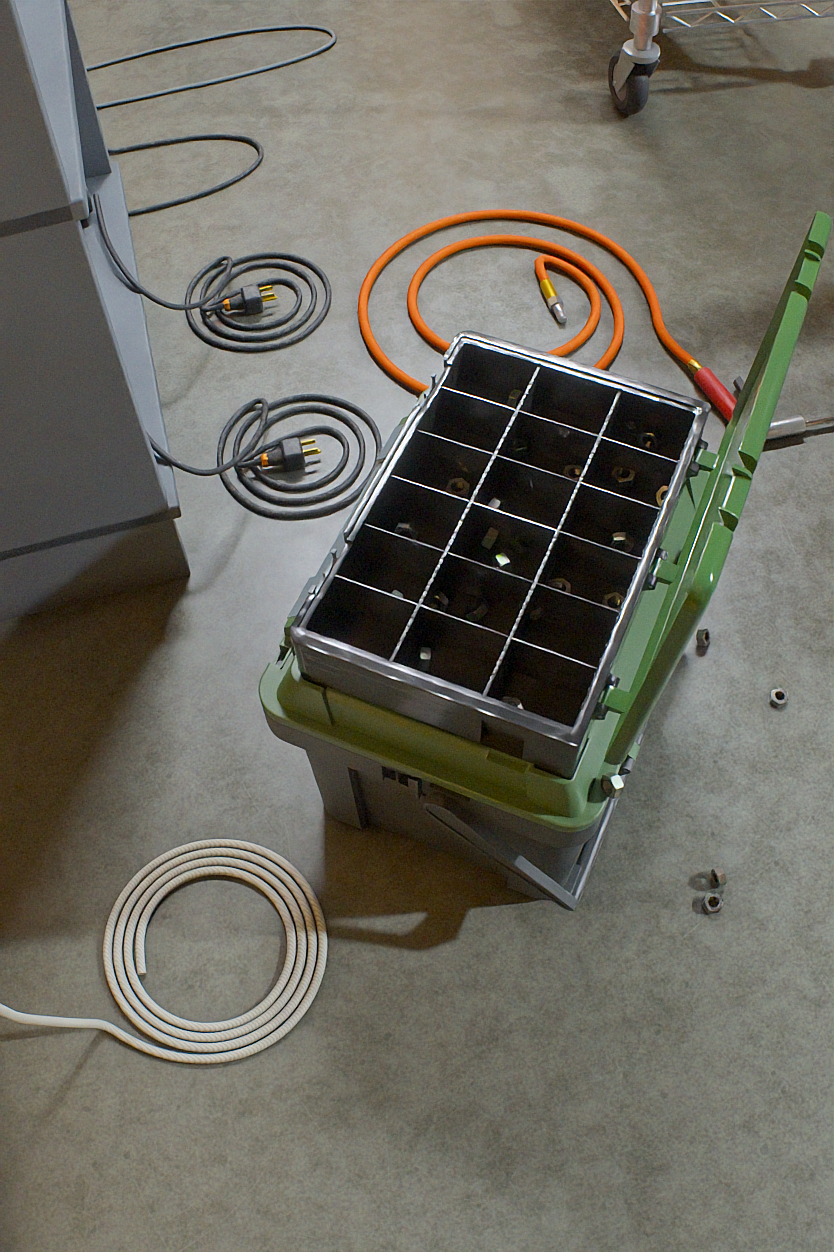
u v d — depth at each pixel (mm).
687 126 1613
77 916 1050
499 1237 902
